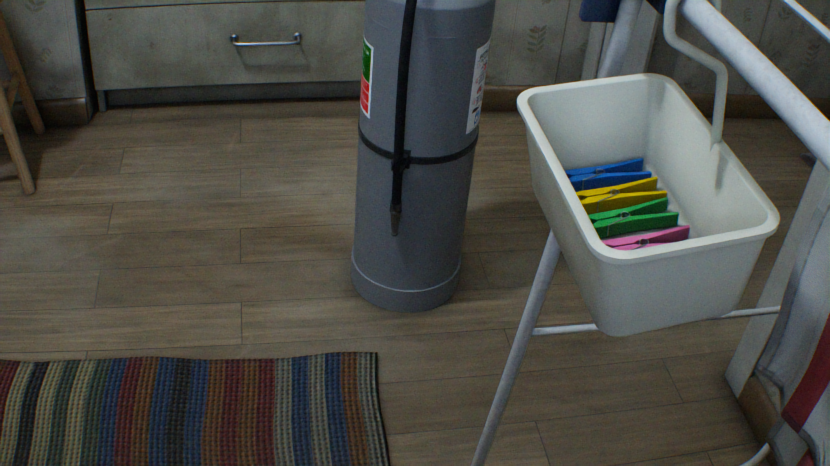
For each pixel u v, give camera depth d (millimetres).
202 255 1599
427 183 1348
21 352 1354
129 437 1236
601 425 1340
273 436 1268
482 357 1446
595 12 567
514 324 1517
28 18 1755
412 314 1518
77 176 1772
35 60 1824
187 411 1287
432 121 1274
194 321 1457
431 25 1173
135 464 1198
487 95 2089
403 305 1509
